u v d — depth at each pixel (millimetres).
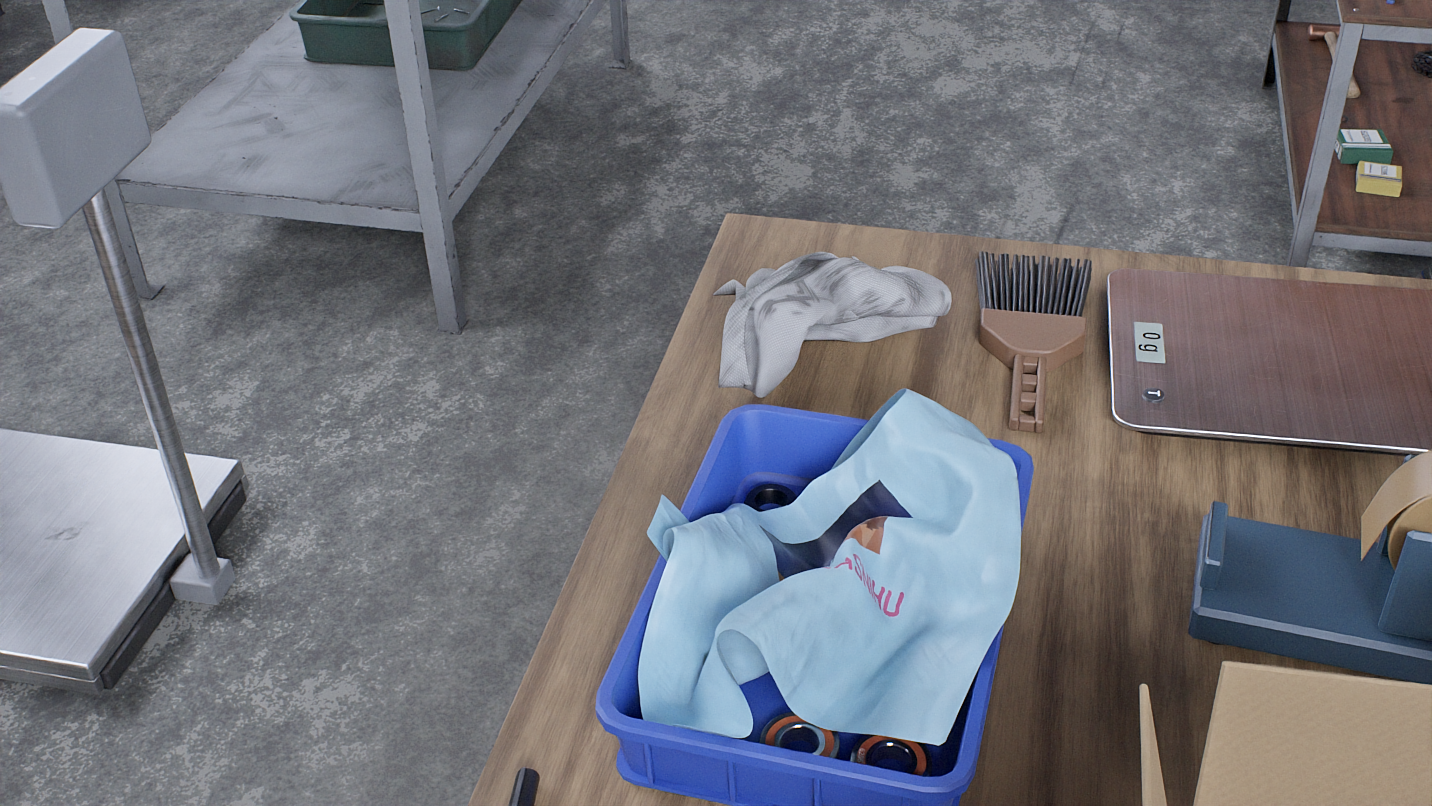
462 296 2929
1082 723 1080
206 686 2245
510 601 2368
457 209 2865
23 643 2205
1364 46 3466
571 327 2947
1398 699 737
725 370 1369
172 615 2361
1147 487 1277
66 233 3265
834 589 1051
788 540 1196
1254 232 3161
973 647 1040
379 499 2564
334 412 2754
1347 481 1277
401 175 2896
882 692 1044
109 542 2371
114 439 2707
